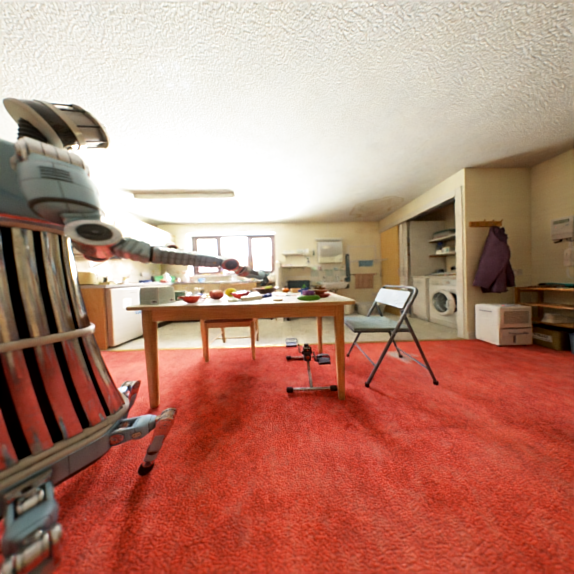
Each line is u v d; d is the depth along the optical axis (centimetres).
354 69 92.5
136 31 76.6
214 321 144.8
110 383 60.3
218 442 73.2
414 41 82.0
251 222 333.9
